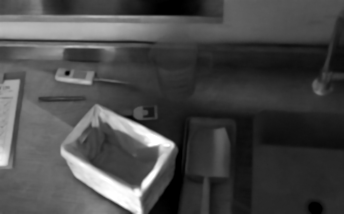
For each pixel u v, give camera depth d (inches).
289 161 60.01
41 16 45.34
